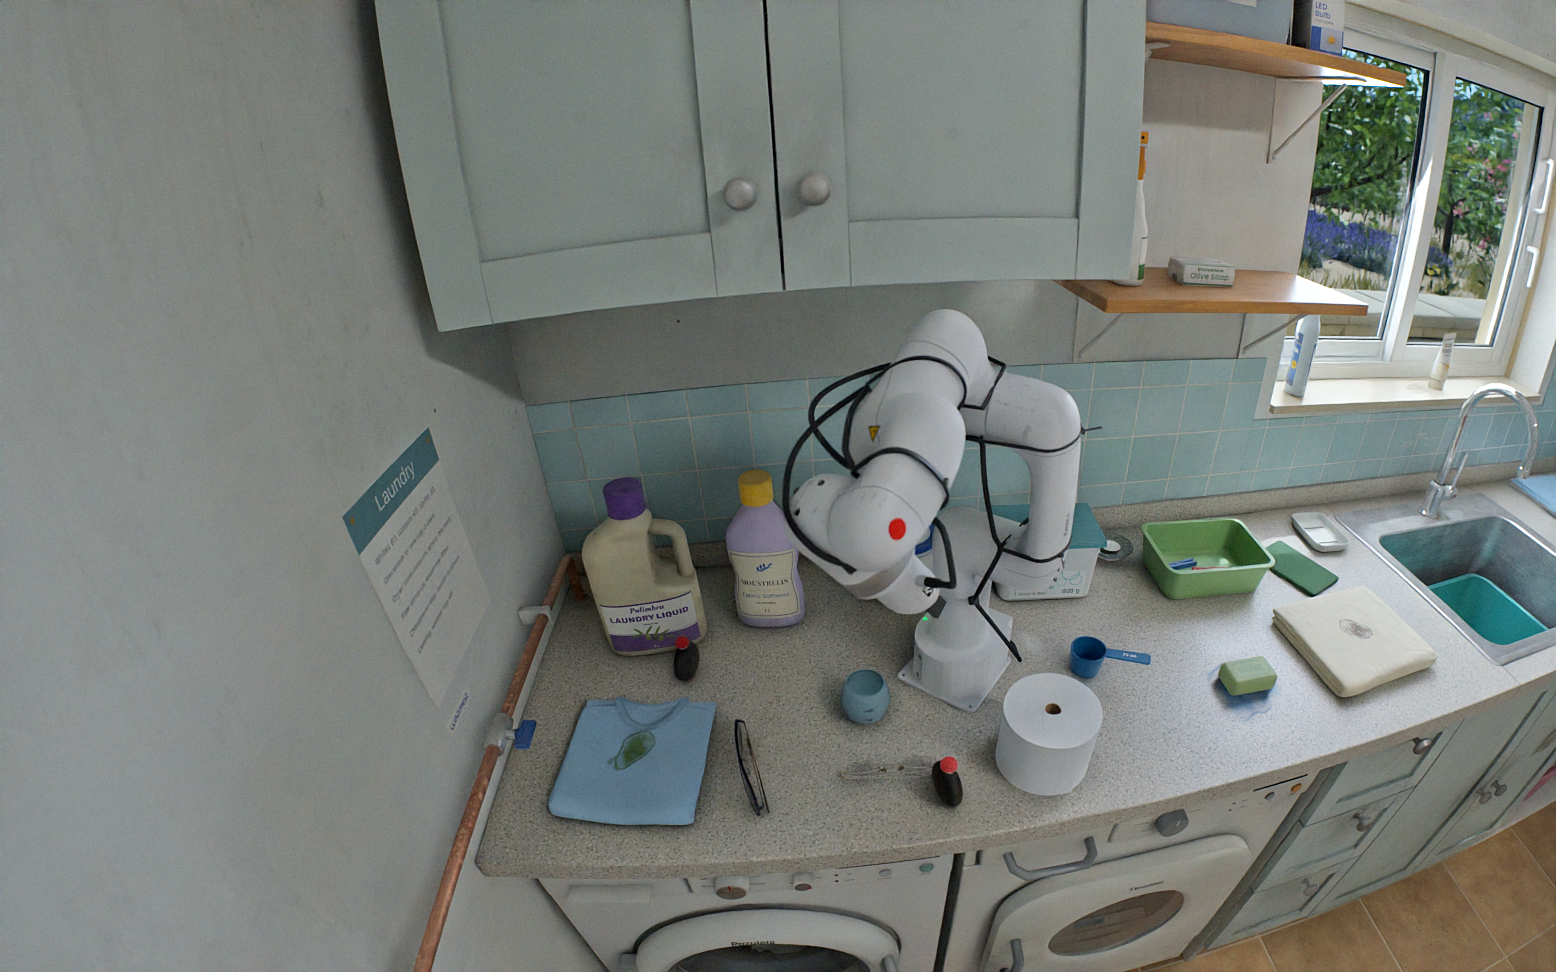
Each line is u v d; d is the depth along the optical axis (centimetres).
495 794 80.1
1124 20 57.3
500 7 52.7
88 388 28.0
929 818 76.2
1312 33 72.6
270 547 45.6
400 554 65.8
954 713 90.8
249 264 43.3
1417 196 113.0
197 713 35.1
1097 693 91.7
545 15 53.8
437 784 66.5
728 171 63.0
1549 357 118.5
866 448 59.6
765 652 103.6
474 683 79.7
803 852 73.0
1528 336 124.2
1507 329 127.4
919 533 54.9
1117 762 80.7
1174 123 91.4
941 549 84.2
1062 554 74.6
